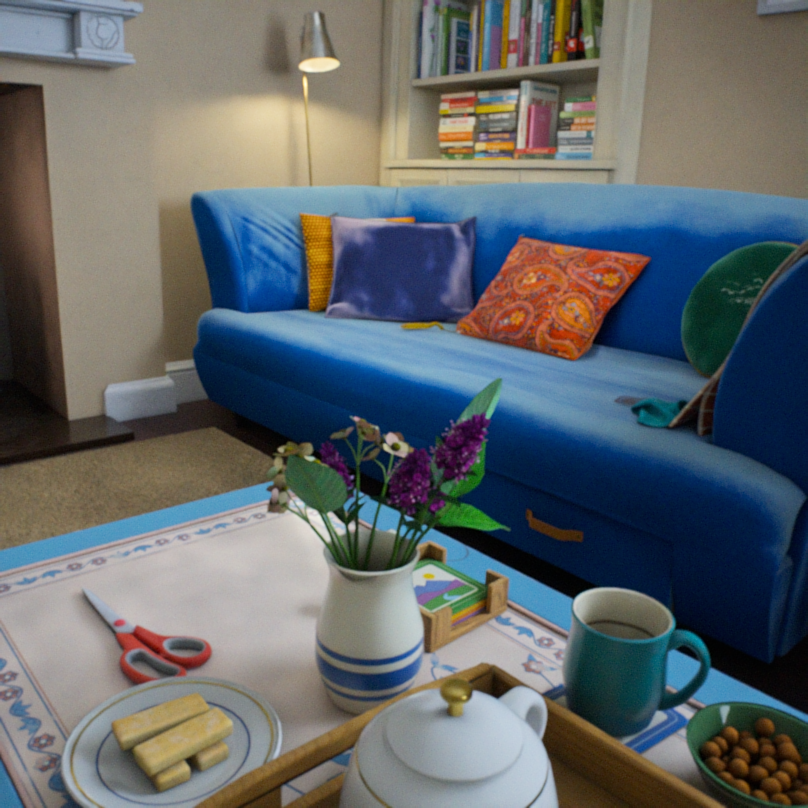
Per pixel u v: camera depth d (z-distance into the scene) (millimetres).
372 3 3257
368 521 986
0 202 3010
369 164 3447
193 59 2803
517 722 439
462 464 512
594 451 1488
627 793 524
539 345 2200
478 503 1795
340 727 516
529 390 1740
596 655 585
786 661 1468
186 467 2351
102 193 2616
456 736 413
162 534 936
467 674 592
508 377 1847
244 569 859
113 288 2720
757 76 2168
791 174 2143
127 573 840
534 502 1660
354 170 3401
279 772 477
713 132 2298
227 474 2299
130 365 2829
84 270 2637
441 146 3265
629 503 1440
